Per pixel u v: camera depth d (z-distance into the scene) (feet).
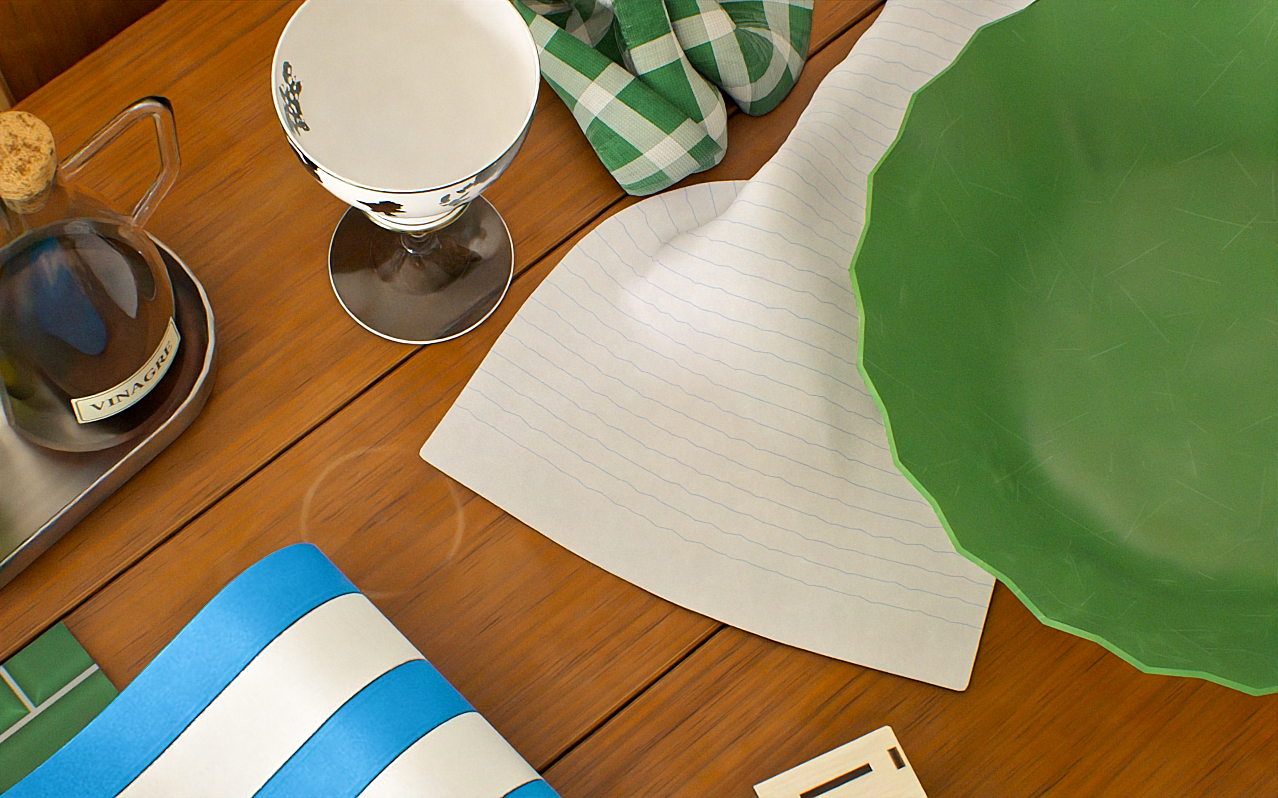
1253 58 3.553
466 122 3.578
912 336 3.383
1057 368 3.541
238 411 3.740
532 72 3.447
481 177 3.378
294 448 3.723
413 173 3.577
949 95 3.445
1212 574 3.429
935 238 3.454
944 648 3.634
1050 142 3.543
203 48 3.938
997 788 3.573
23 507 3.674
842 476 3.696
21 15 3.913
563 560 3.673
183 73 3.923
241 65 3.929
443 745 3.334
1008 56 3.482
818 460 3.687
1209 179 3.613
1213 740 3.602
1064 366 3.545
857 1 3.987
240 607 3.380
